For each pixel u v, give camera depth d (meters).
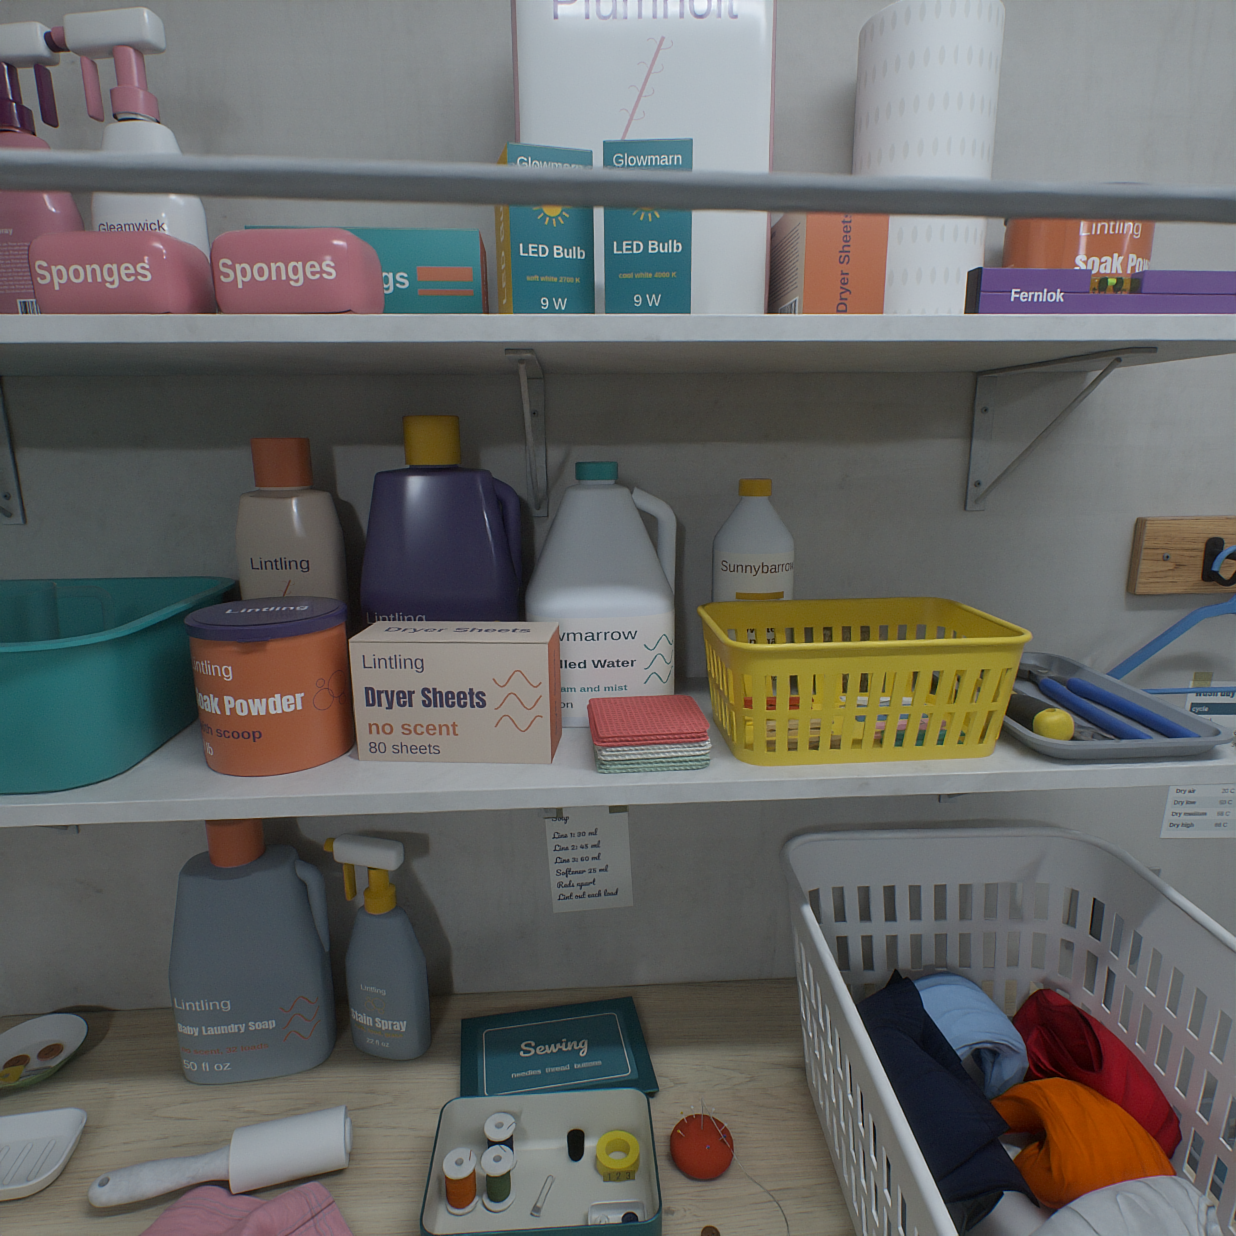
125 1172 0.722
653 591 0.756
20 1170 0.759
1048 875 0.894
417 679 0.674
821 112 0.806
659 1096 0.845
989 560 0.922
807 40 0.790
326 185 0.076
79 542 0.856
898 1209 0.546
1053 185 0.080
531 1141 0.784
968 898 1.022
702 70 0.667
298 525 0.778
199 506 0.855
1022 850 0.892
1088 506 0.915
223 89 0.769
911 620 0.819
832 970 0.657
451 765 0.684
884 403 0.875
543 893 0.983
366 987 0.882
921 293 0.721
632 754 0.661
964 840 0.889
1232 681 0.975
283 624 0.643
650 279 0.581
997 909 0.900
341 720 0.701
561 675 0.757
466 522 0.778
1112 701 0.788
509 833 0.963
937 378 0.872
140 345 0.562
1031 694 0.844
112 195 0.658
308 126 0.781
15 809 0.618
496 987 1.009
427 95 0.781
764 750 0.671
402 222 0.805
